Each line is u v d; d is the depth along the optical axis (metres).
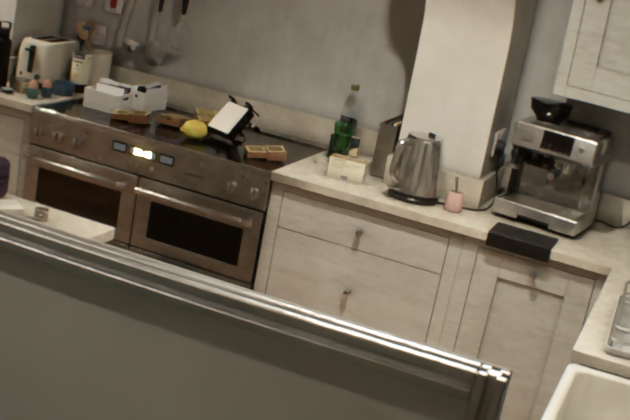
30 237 1.173
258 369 1.143
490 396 1.030
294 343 1.088
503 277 3.495
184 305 1.123
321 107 4.244
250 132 4.233
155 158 3.840
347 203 3.637
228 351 1.151
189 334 1.163
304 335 1.090
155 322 1.175
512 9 3.513
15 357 1.253
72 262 1.161
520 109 3.968
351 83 4.180
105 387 1.216
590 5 3.462
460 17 3.612
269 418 1.151
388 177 3.809
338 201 3.647
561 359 3.479
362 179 3.739
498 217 3.665
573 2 3.480
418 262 3.589
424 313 3.617
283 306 1.106
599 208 3.915
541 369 3.519
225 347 1.151
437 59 3.682
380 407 1.104
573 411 2.567
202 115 4.223
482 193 3.726
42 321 1.228
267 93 4.313
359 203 3.594
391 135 3.837
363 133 4.183
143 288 1.136
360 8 4.106
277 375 1.137
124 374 1.203
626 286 2.913
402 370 1.054
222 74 4.366
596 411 2.553
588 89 3.521
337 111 4.224
